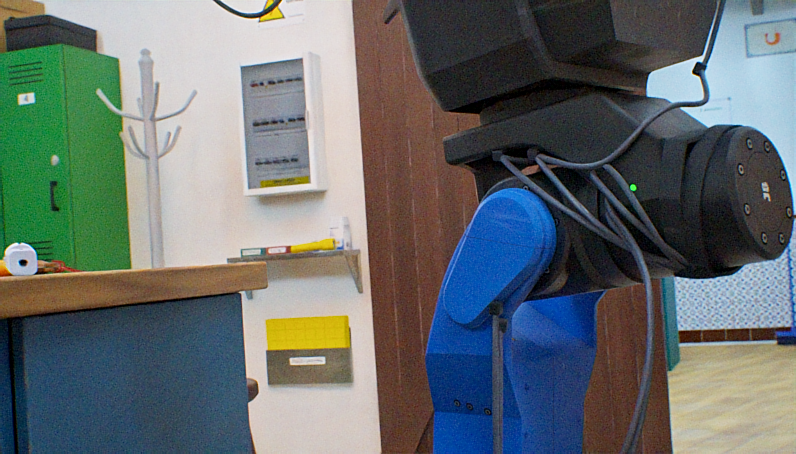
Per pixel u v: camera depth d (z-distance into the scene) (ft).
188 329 4.460
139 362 4.113
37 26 12.718
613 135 2.893
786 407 18.406
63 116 12.486
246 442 4.852
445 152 3.317
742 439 15.808
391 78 12.023
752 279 29.341
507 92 3.182
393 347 12.012
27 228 12.667
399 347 11.986
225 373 4.720
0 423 3.463
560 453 3.348
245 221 12.962
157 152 12.281
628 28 2.880
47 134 12.564
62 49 12.572
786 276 29.027
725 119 29.580
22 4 13.517
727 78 29.603
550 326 3.526
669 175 2.773
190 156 13.239
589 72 3.114
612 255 2.978
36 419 3.539
